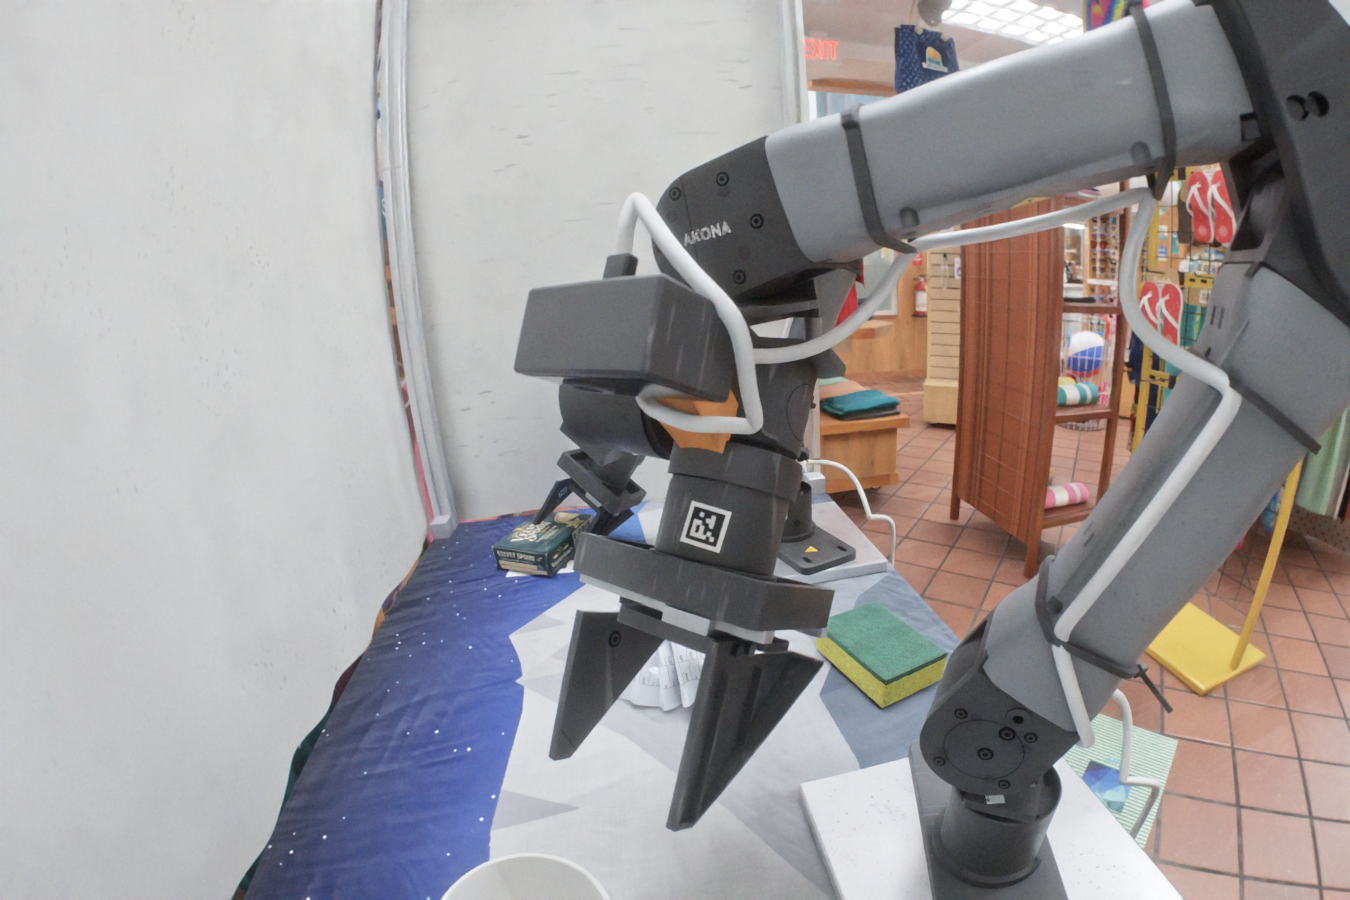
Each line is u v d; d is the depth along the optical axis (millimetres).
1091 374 3527
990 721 235
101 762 172
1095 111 145
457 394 796
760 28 706
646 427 276
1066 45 143
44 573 161
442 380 785
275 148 385
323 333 528
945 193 183
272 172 387
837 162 191
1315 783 866
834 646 496
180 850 209
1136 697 1304
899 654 466
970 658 268
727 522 243
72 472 184
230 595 340
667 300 169
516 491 873
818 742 419
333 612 489
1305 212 114
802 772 391
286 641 396
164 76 222
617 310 173
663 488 909
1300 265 126
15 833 96
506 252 755
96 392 204
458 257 738
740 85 737
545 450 863
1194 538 172
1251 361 145
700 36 700
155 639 236
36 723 135
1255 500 157
